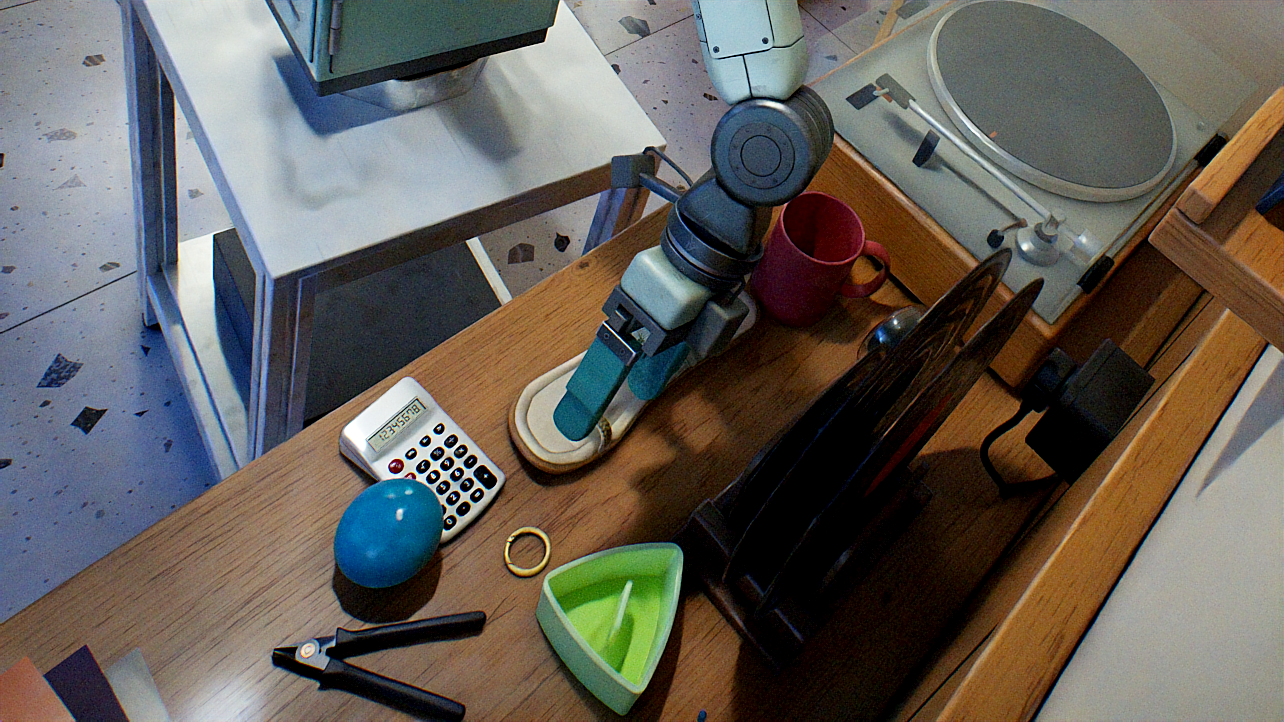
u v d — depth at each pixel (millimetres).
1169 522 492
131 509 1490
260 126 1132
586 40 1366
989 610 673
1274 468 381
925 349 801
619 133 1272
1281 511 330
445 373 913
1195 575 370
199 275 1578
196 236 1782
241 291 1472
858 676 843
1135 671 350
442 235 1137
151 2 1205
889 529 922
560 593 809
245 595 763
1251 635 271
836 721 817
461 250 1615
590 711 773
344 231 1075
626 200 1312
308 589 775
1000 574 826
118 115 1899
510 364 936
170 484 1521
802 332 1049
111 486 1502
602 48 2370
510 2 1176
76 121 1868
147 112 1380
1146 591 425
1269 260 435
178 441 1560
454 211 1128
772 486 867
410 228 1099
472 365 925
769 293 1037
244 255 1509
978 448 1018
